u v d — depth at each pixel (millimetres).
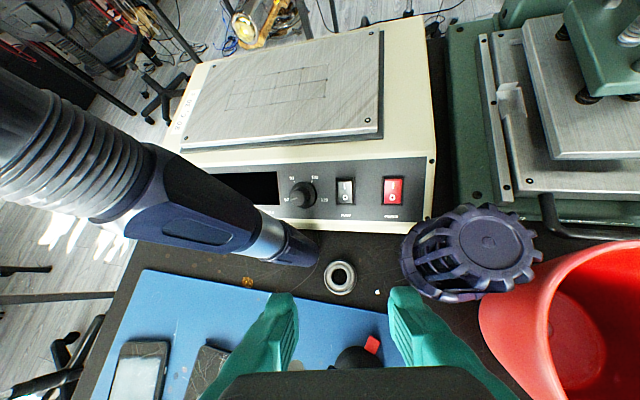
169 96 1614
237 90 220
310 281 212
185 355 214
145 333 235
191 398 193
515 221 78
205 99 229
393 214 170
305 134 176
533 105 178
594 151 133
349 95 178
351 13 1557
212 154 210
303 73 203
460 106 207
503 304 122
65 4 944
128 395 210
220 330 214
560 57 161
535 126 171
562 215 156
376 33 196
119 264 1265
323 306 197
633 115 134
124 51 1207
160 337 229
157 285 254
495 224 80
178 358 215
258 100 206
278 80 209
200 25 2125
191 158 216
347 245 215
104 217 55
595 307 142
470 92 210
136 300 254
